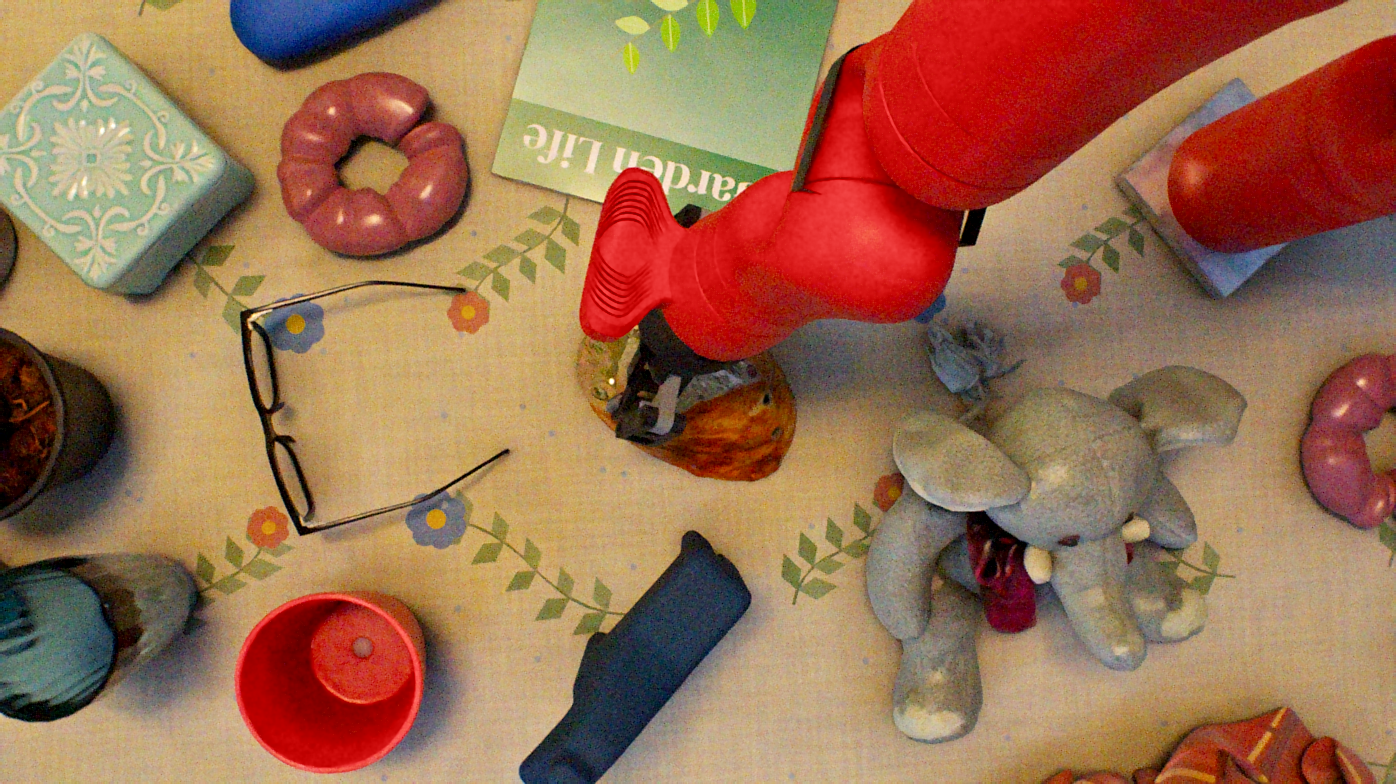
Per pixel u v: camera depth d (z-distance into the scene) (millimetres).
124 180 721
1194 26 260
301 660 762
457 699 785
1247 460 811
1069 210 812
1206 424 623
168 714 776
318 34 763
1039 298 809
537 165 792
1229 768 761
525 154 792
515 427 792
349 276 791
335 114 761
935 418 657
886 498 801
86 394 732
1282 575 808
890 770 794
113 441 782
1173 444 628
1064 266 809
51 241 717
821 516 798
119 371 781
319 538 784
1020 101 321
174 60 792
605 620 790
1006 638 800
